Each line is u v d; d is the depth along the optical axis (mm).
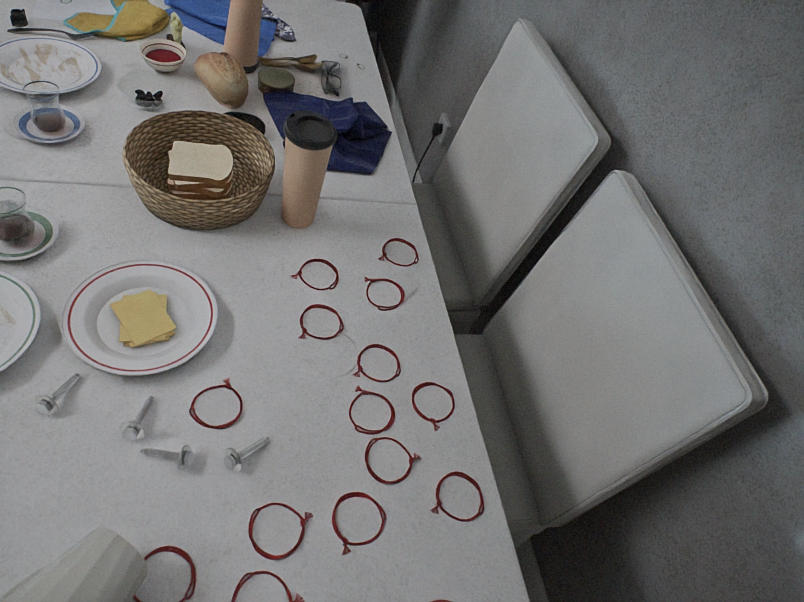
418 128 2390
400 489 787
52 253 895
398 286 1015
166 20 1364
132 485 710
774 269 850
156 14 1326
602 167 1235
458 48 1996
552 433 1116
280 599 669
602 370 1007
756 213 879
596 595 1238
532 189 1261
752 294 884
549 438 1123
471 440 860
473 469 831
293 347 890
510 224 1329
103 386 780
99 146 1066
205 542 689
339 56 1470
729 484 920
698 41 991
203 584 661
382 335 944
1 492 672
